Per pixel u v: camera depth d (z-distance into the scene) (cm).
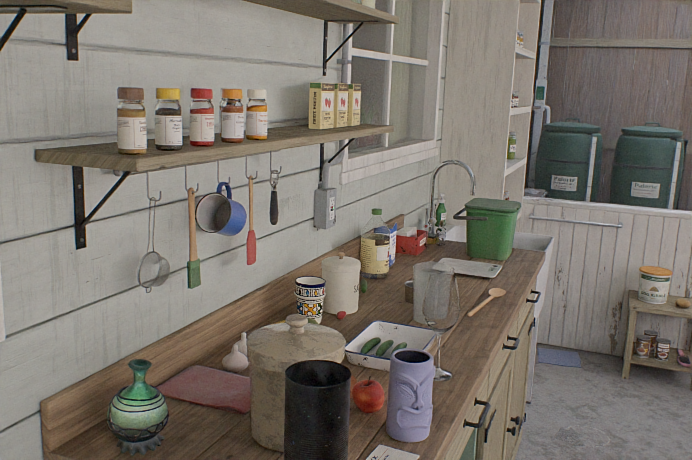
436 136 335.5
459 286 222.0
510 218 253.3
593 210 400.6
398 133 327.2
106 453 116.3
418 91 331.5
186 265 150.7
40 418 115.6
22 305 109.3
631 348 373.9
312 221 210.4
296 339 118.6
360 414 133.4
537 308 302.1
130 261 132.7
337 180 225.3
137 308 136.3
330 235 225.0
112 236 127.2
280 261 193.0
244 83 164.5
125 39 124.6
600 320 410.1
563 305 416.8
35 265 110.9
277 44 177.5
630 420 330.6
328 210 209.8
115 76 123.2
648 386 369.9
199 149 117.5
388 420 125.0
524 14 391.9
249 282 177.7
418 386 120.6
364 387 133.1
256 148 133.0
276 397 115.7
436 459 119.6
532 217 407.3
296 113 192.1
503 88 329.9
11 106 103.2
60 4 82.0
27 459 113.9
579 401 348.8
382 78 408.4
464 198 346.5
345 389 101.4
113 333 130.4
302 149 198.2
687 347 394.5
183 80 142.0
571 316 416.1
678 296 389.8
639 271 397.0
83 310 122.5
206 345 158.0
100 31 118.5
